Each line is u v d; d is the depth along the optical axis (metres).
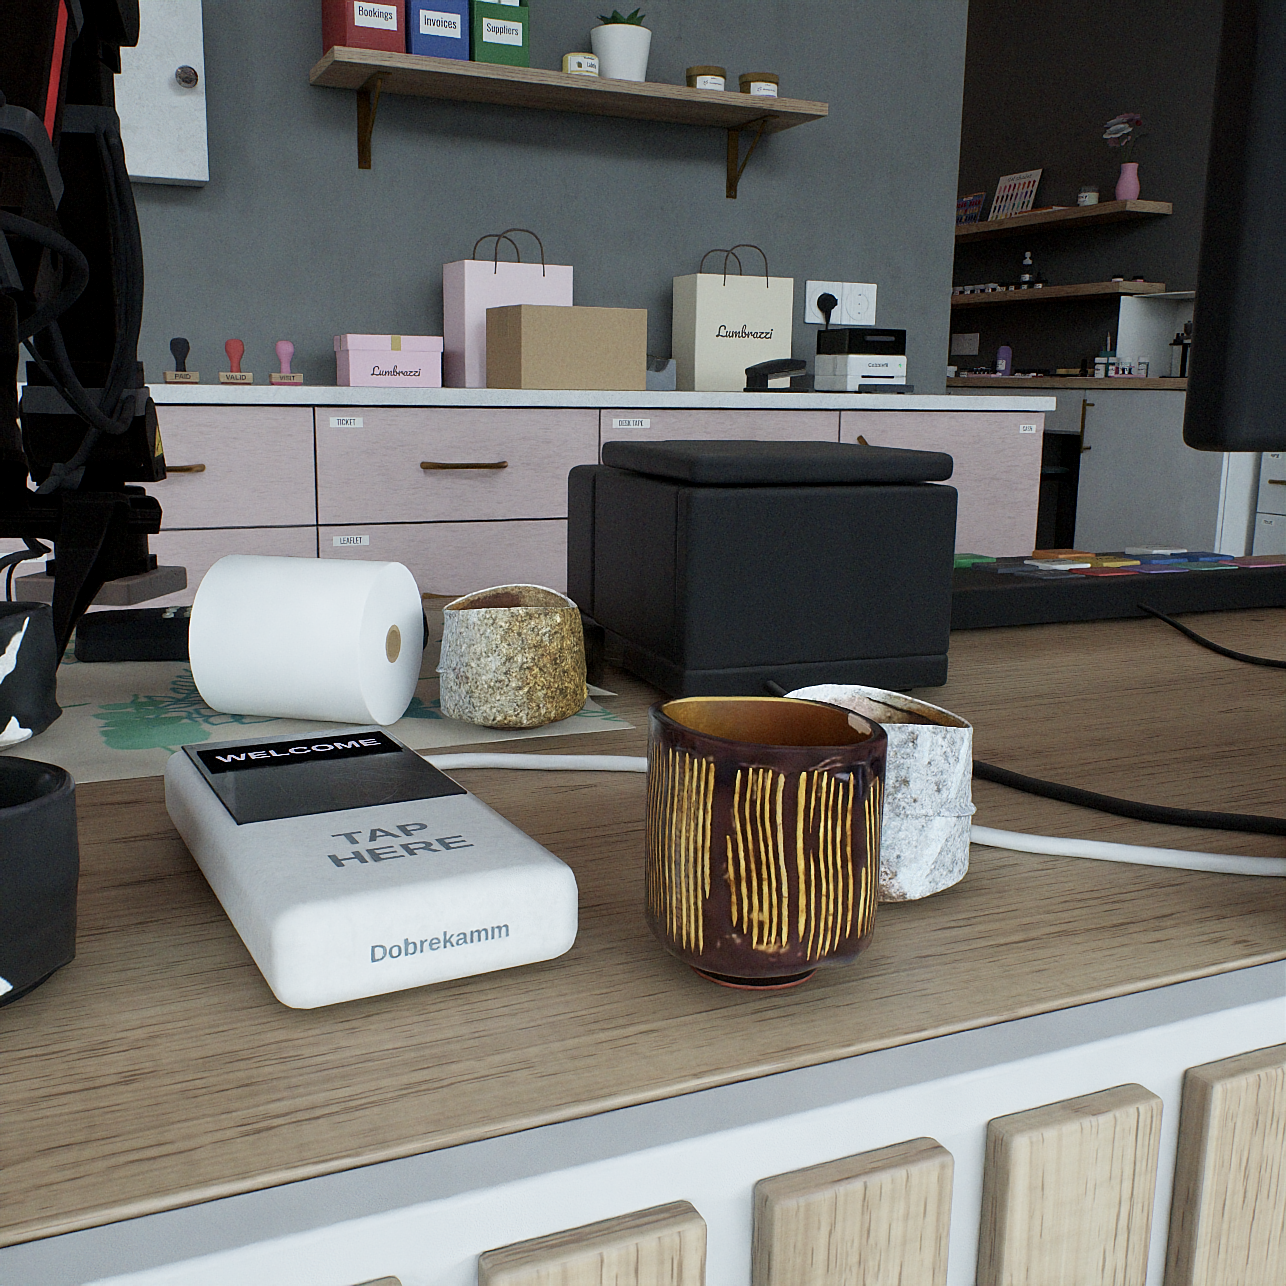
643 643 0.670
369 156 2.312
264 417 1.888
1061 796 0.501
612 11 2.447
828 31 2.631
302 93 2.253
